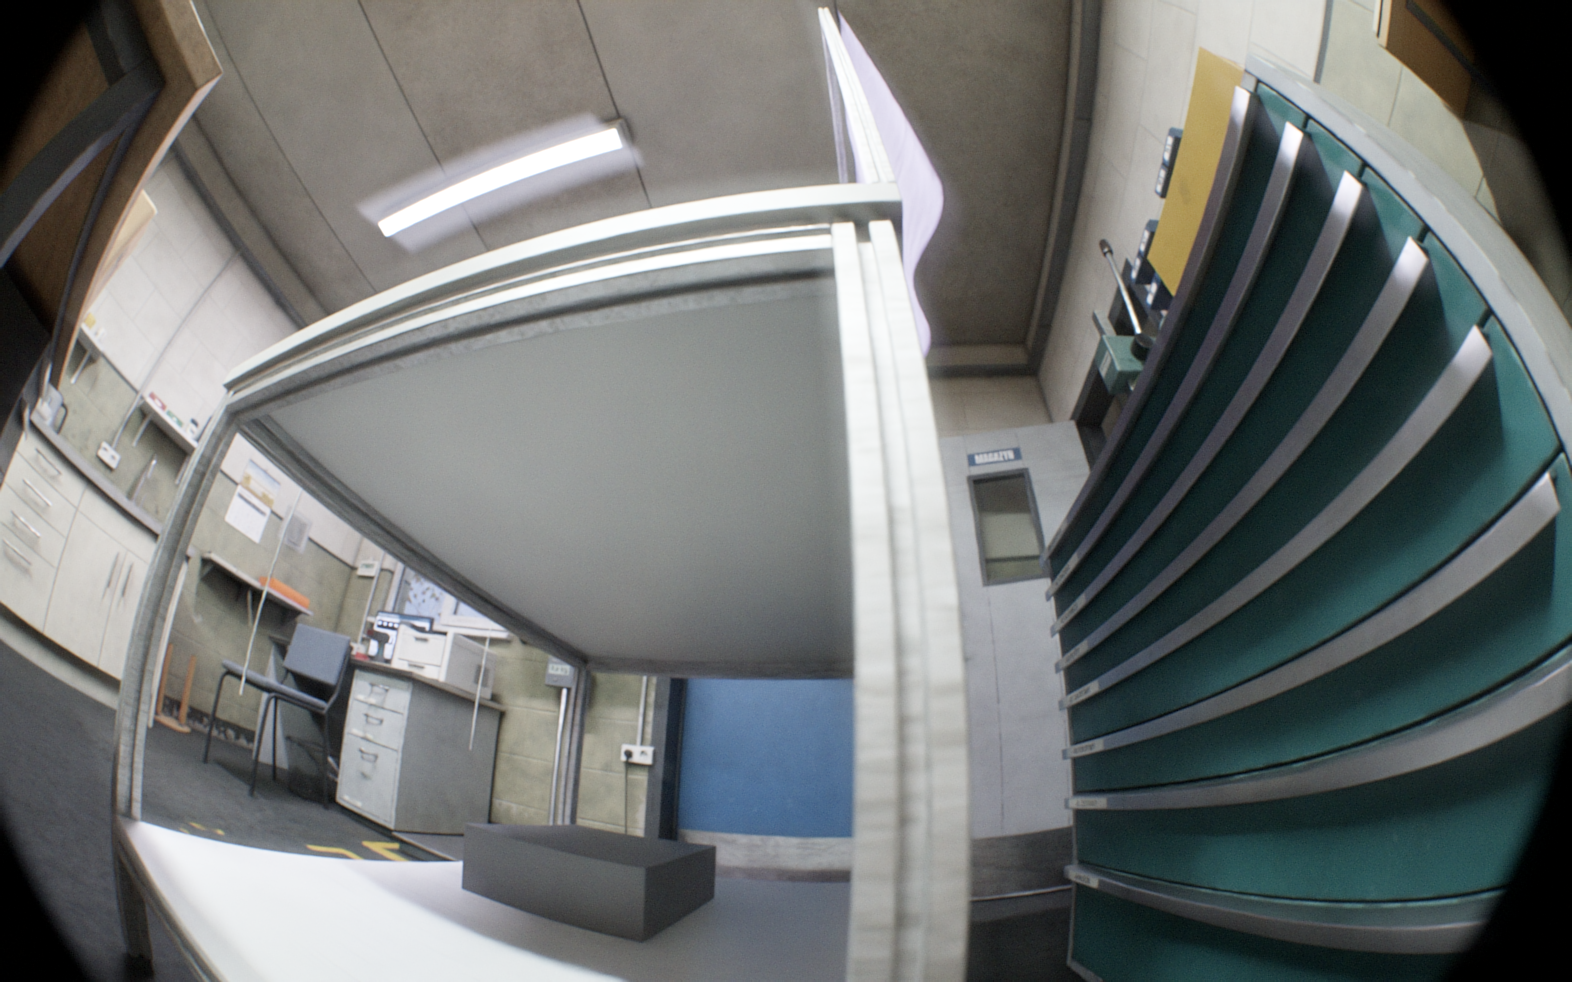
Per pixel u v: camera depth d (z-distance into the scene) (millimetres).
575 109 1871
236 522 2051
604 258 359
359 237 2290
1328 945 107
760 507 695
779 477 633
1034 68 1570
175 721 1293
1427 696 120
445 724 1933
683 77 1776
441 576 926
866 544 215
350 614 2853
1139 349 834
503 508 730
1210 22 624
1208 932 287
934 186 367
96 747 428
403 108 1678
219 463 438
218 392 1894
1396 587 171
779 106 1902
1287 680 271
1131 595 644
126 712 229
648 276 344
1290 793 230
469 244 2472
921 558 208
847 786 2172
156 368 1394
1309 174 199
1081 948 573
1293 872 204
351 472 657
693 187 2275
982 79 1675
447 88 1651
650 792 2094
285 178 1789
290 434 570
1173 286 471
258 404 455
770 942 622
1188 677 472
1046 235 2328
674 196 2318
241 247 1849
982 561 2162
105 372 1027
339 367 405
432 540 852
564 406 530
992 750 1772
